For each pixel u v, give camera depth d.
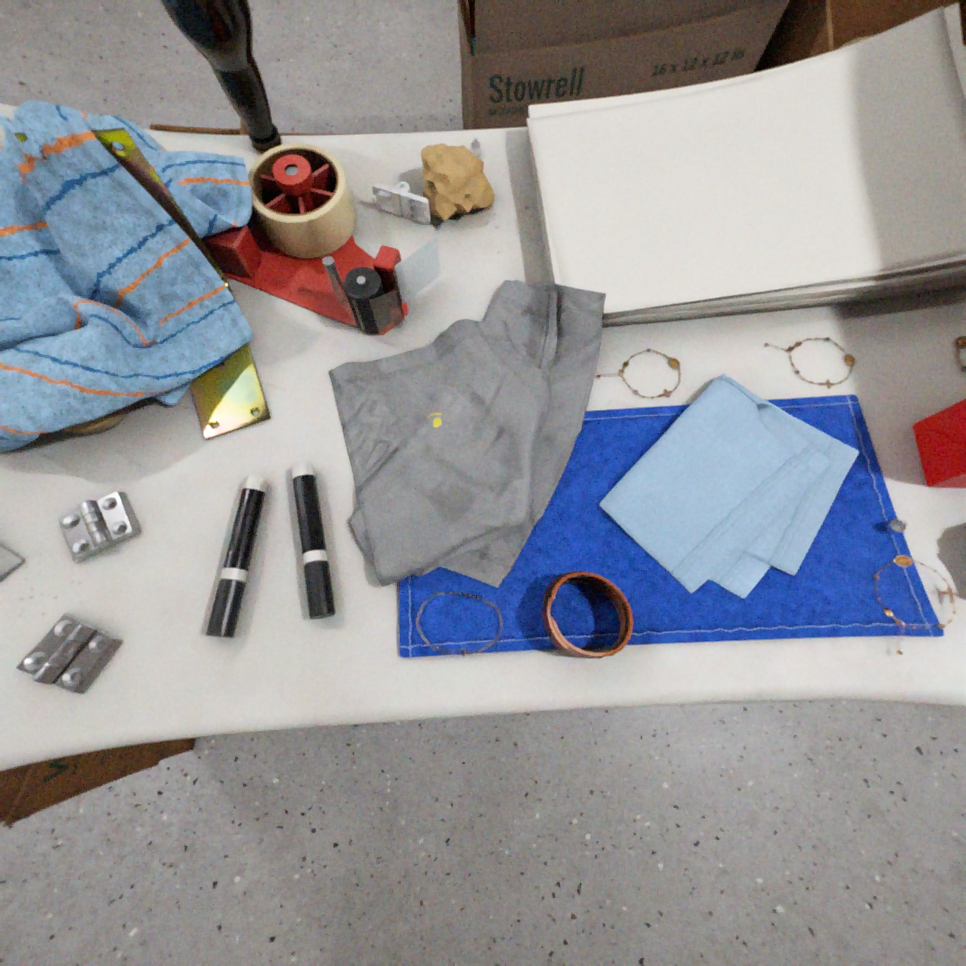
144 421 0.532
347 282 0.512
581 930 1.028
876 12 1.220
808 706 1.141
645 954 1.021
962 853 1.081
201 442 0.525
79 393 0.463
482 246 0.596
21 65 1.661
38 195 0.447
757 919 1.038
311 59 1.720
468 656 0.462
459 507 0.477
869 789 1.100
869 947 1.038
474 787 1.094
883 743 1.124
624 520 0.488
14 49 1.673
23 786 0.682
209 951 1.030
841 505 0.499
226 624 0.454
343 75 1.704
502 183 0.623
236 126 1.640
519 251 0.594
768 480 0.497
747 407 0.513
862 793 1.098
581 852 1.061
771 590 0.475
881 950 1.039
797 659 0.461
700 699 0.454
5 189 0.479
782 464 0.501
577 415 0.525
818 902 1.049
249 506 0.485
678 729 1.126
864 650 0.464
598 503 0.499
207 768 1.109
